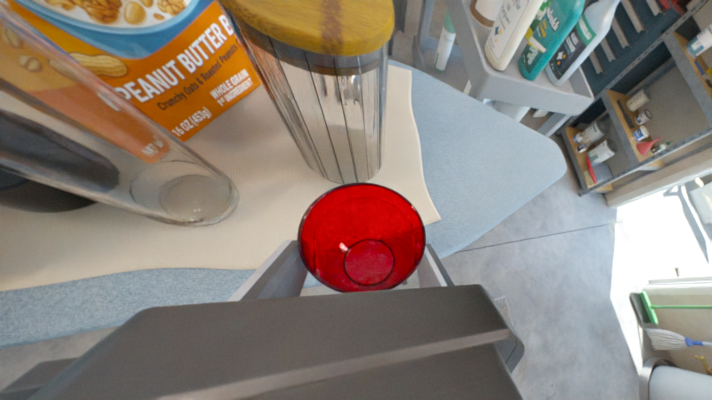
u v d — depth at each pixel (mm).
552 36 500
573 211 1814
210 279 188
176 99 187
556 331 1384
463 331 58
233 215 207
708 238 2783
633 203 2261
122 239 174
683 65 1215
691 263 2396
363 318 54
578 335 1448
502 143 395
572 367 1354
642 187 1788
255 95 246
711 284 1520
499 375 52
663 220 2423
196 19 175
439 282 93
